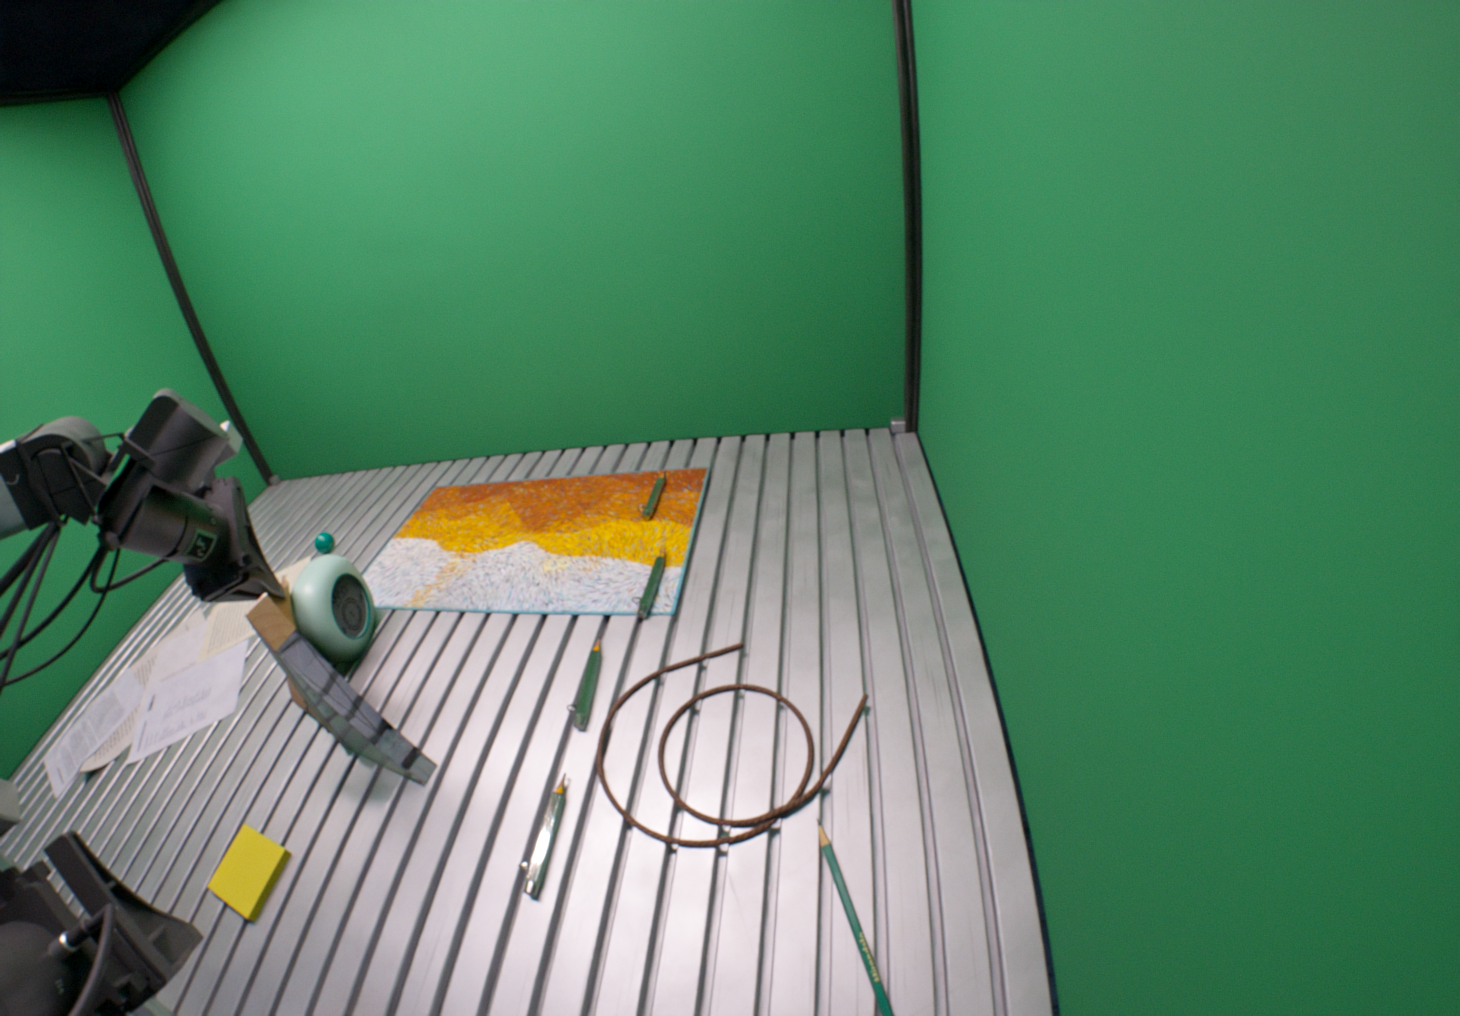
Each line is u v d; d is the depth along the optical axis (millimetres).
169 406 268
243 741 460
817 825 373
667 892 352
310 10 465
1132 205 189
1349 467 97
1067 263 265
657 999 280
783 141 597
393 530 772
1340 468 101
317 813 393
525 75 555
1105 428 247
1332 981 73
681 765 430
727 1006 274
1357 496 95
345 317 772
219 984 250
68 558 527
